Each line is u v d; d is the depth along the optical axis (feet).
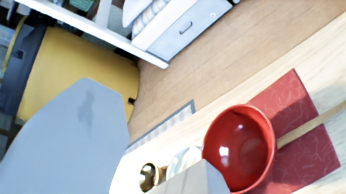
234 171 1.066
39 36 5.750
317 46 0.945
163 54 6.224
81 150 0.178
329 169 0.757
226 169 1.083
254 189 1.000
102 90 0.272
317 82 0.909
